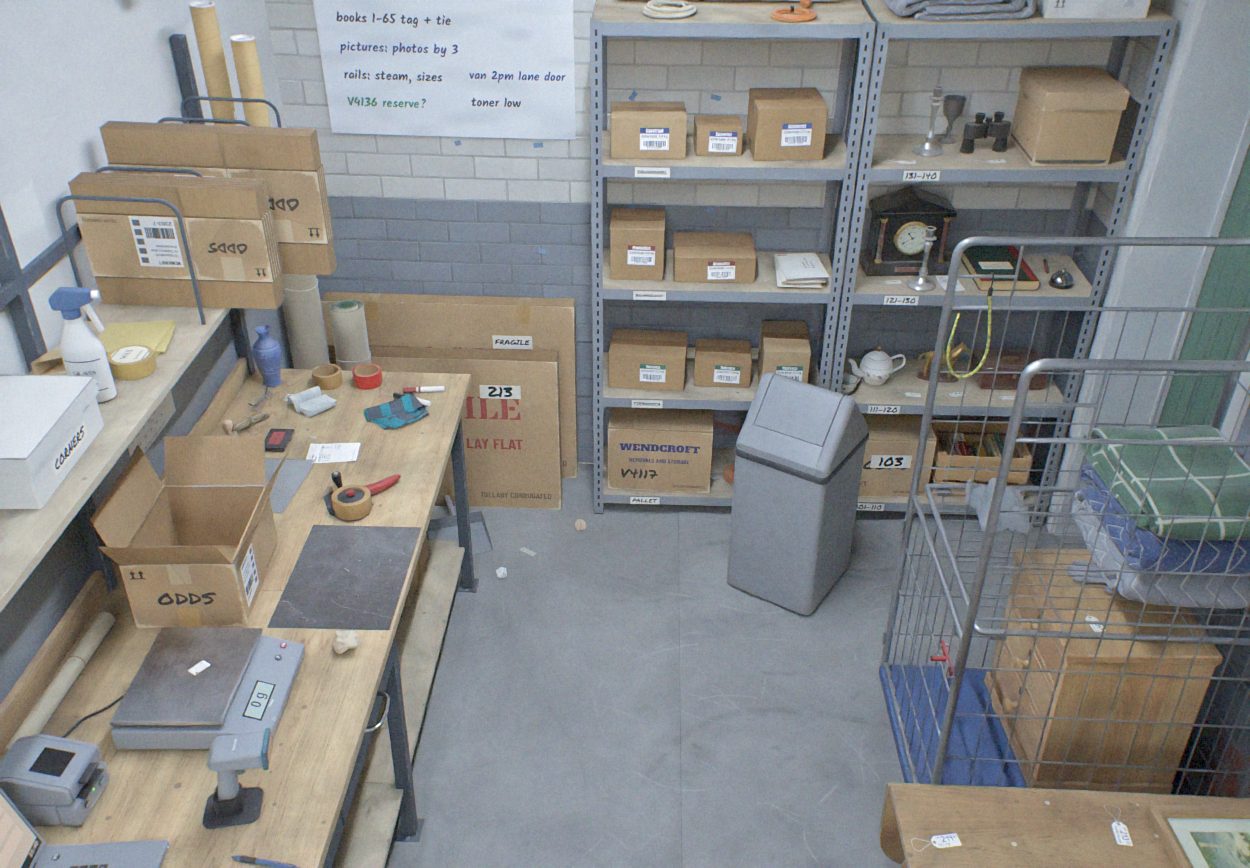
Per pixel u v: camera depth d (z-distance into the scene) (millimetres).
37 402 2213
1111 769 3199
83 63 2834
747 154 4034
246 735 2297
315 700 2617
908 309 4603
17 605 2593
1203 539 2785
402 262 4576
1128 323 4133
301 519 3192
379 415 3632
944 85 4131
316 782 2422
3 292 2432
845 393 4462
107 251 2742
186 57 3317
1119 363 2400
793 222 4423
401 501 3266
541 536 4609
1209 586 2896
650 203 4403
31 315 2536
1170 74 3727
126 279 2779
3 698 2557
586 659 4016
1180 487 2839
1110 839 2531
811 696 3876
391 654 2969
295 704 2607
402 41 4107
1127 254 4005
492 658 4019
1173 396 4222
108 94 2955
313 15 4087
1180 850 2483
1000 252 4371
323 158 4361
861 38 3686
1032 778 3228
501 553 4516
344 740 2517
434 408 3700
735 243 4290
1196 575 2907
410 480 3355
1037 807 2597
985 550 2670
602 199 4397
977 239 2955
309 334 4228
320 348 4282
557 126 4244
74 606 2783
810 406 3918
